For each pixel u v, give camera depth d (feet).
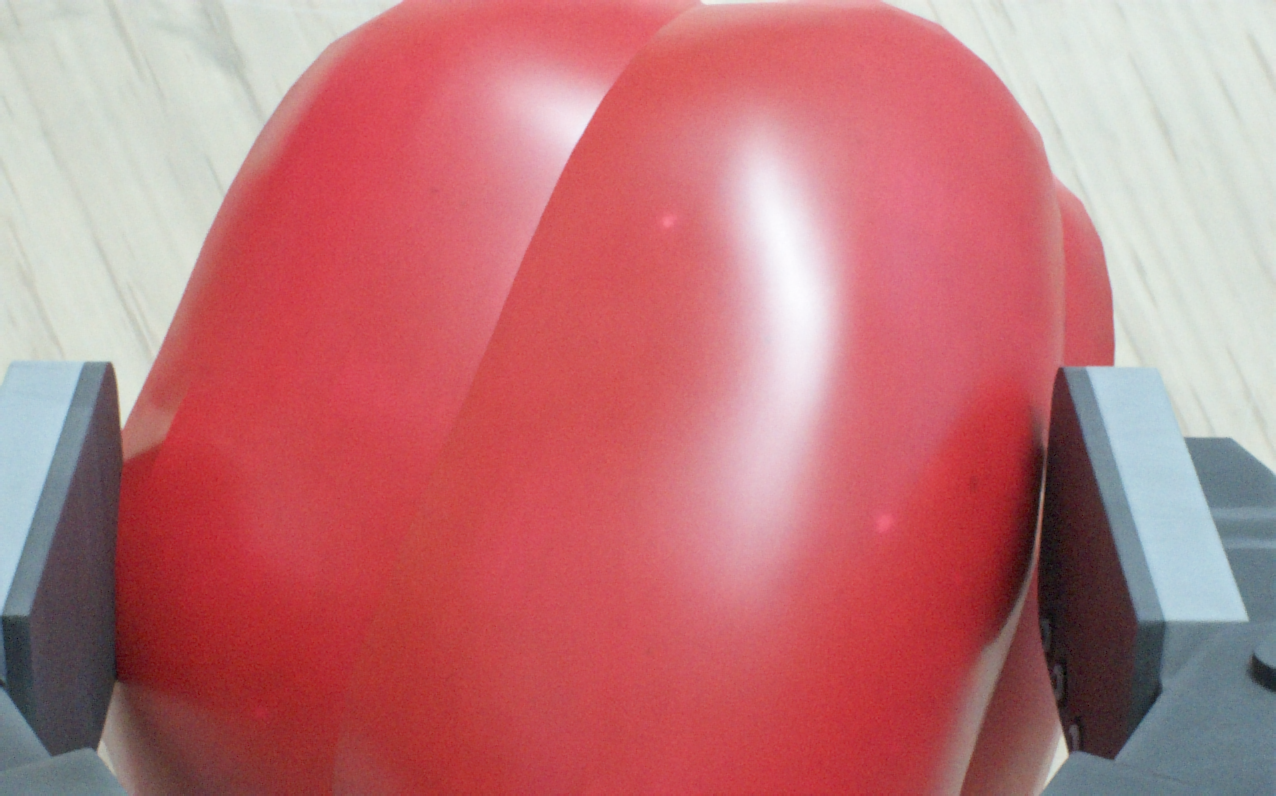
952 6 1.064
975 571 0.693
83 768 0.520
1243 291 1.053
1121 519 0.641
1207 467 0.690
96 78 1.044
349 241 0.705
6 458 0.658
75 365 0.697
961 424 0.692
